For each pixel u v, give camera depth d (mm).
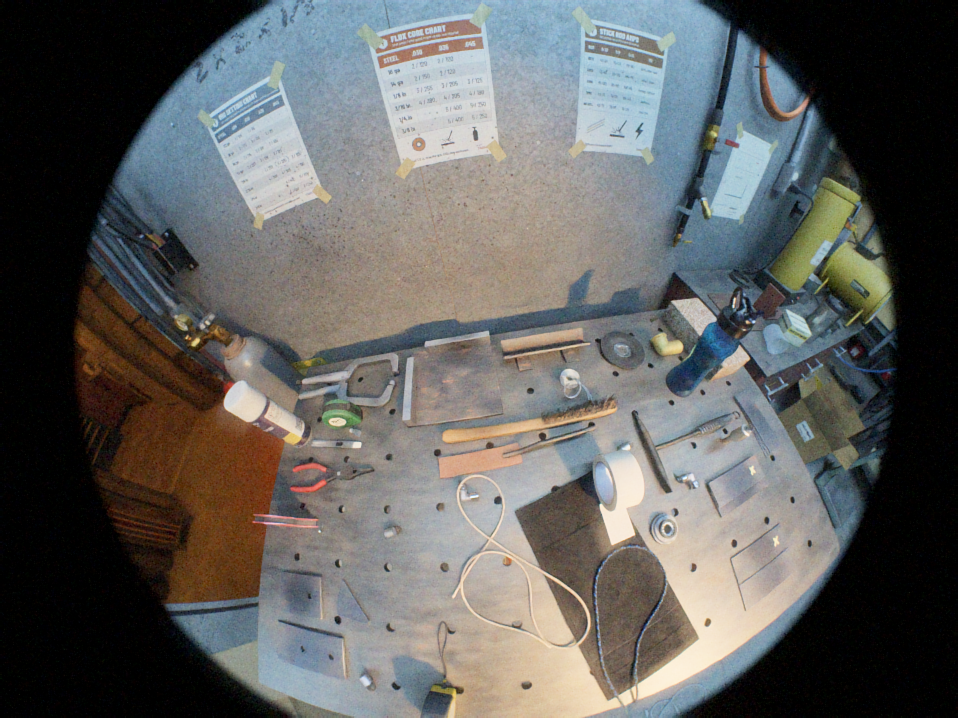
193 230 359
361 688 157
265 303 599
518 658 197
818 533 170
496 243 595
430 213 508
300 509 353
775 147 323
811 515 197
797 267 459
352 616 235
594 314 856
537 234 585
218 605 603
